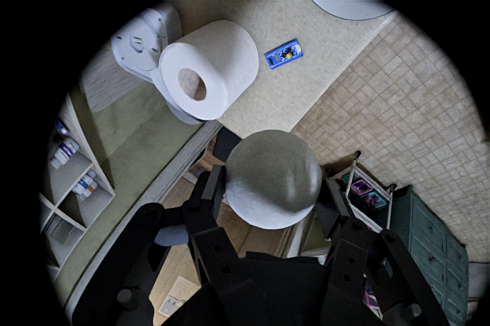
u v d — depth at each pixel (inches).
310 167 4.58
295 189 4.39
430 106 38.17
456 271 55.12
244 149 4.57
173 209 3.80
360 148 54.22
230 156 4.94
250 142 4.62
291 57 10.25
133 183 39.44
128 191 38.58
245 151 4.52
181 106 11.26
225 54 8.83
